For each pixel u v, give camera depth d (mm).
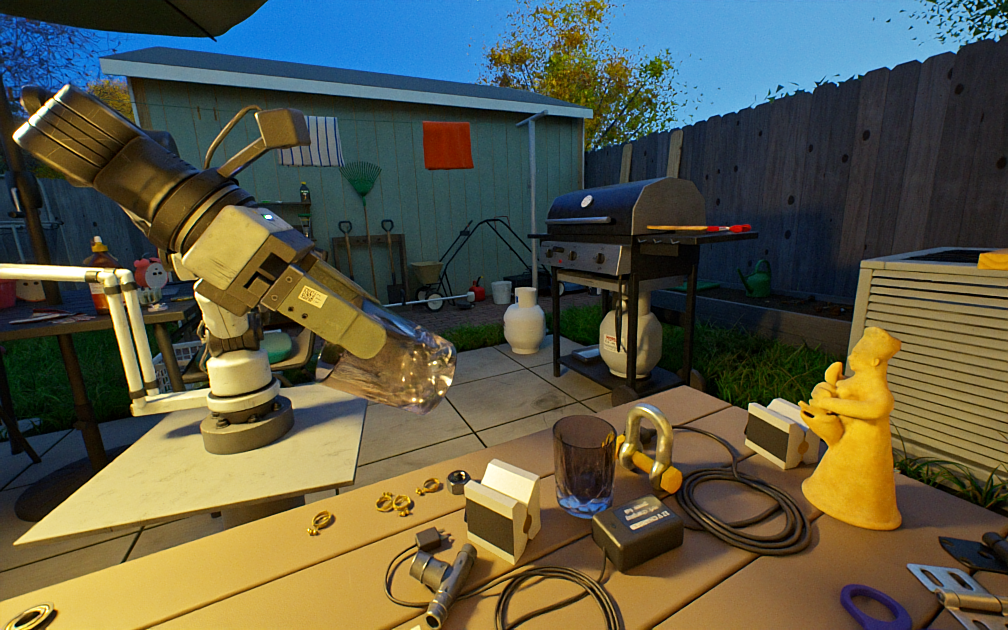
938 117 2365
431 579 378
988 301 1182
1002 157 2169
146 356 754
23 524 1309
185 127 3422
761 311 2646
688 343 1883
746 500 488
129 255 6007
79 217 5695
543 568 402
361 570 413
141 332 745
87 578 419
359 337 277
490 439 1694
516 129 4807
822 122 2890
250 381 729
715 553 414
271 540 459
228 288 248
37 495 1392
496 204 4850
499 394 2129
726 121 3530
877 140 2627
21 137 222
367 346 280
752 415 587
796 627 337
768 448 565
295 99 3747
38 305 1389
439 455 1594
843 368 2112
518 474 450
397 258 4419
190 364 1529
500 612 358
